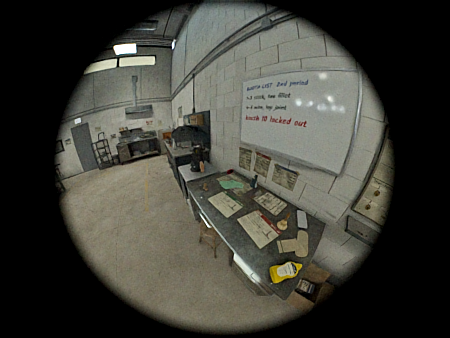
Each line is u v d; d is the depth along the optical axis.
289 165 0.854
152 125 4.131
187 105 2.518
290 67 0.558
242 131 1.209
